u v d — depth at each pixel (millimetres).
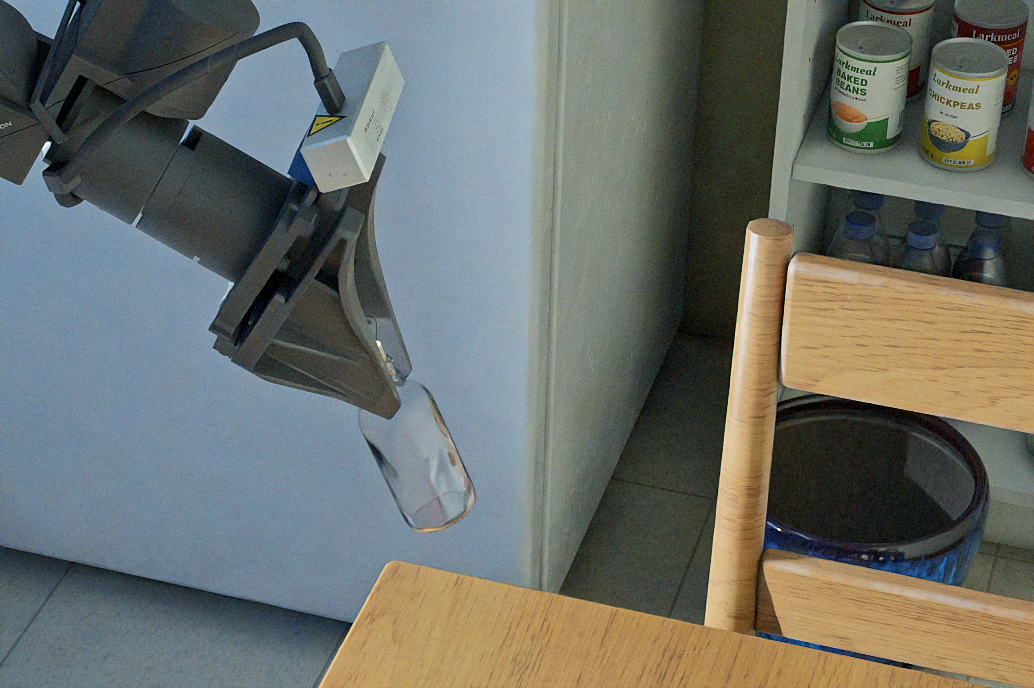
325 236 1182
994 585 2630
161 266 2317
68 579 2607
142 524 2502
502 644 1424
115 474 2476
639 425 2849
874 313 1479
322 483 2402
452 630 1433
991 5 2553
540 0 2052
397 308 2263
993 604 1553
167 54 1138
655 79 2541
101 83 1147
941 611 1562
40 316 2393
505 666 1408
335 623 2559
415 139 2159
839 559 2325
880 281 1467
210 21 1134
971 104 2444
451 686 1394
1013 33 2522
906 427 2523
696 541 2680
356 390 1234
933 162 2494
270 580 2492
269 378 1215
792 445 2544
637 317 2683
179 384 2388
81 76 1175
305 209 1164
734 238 2916
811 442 2550
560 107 2176
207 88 1156
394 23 2103
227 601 2583
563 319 2331
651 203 2641
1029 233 2774
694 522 2706
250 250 1184
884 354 1492
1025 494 2618
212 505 2460
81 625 2548
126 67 1147
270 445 2396
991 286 1462
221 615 2565
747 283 1499
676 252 2838
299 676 2492
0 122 1139
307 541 2449
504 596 1458
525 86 2098
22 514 2544
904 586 1565
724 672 1408
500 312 2232
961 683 1405
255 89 2180
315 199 1173
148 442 2440
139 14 1137
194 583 2525
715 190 2889
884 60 2454
